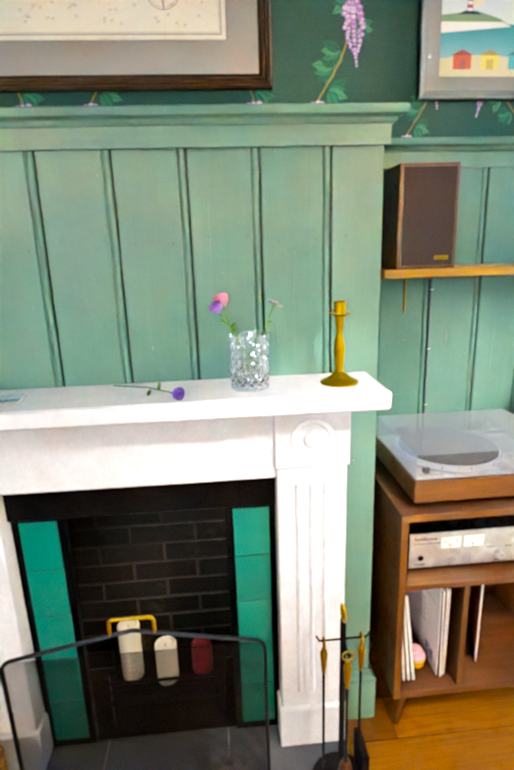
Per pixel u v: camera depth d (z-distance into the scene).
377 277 1.248
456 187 1.319
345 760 1.296
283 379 1.251
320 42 1.105
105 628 1.761
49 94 1.085
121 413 1.074
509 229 1.597
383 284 1.607
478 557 1.444
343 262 1.231
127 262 1.188
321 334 1.273
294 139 1.139
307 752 1.476
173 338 1.243
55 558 1.349
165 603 1.756
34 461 1.219
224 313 1.239
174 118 1.095
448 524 1.451
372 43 1.114
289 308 1.249
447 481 1.326
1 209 1.135
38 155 1.113
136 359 1.248
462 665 1.476
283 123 1.124
